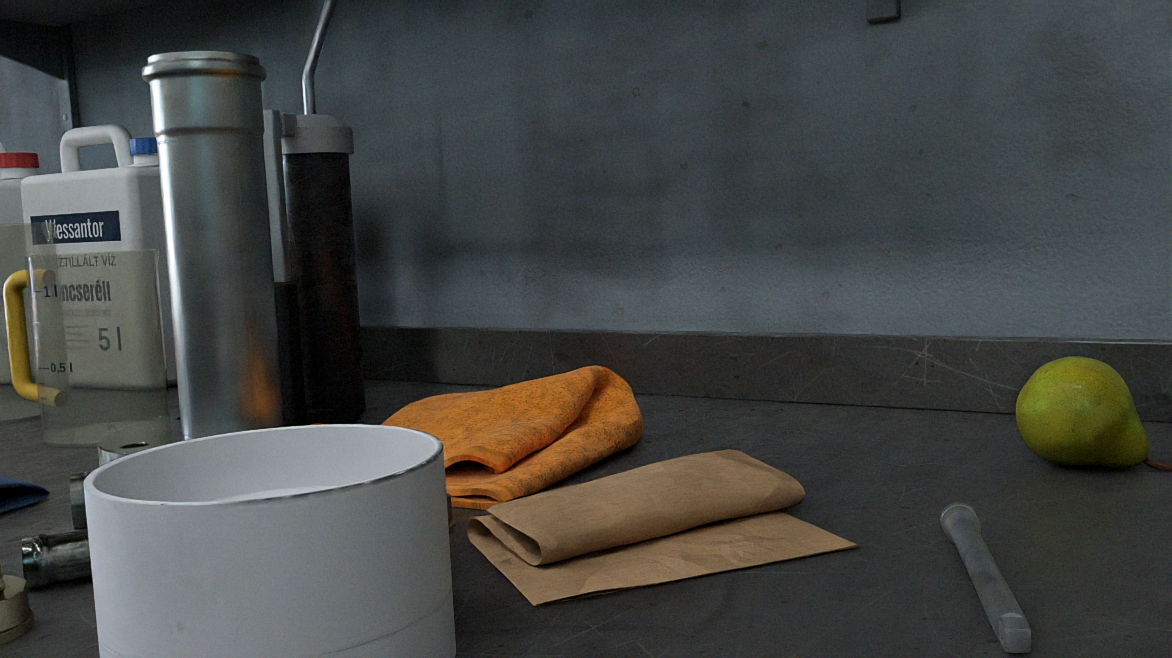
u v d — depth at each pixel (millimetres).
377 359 1201
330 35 1210
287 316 918
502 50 1088
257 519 353
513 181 1099
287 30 1244
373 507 372
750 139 957
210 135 765
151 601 359
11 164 1321
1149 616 434
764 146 951
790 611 458
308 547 359
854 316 924
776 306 961
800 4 920
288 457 479
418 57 1147
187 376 786
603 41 1026
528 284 1102
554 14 1051
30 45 1419
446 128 1137
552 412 756
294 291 924
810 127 927
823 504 619
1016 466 685
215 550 352
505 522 552
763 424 856
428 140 1152
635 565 521
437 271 1164
